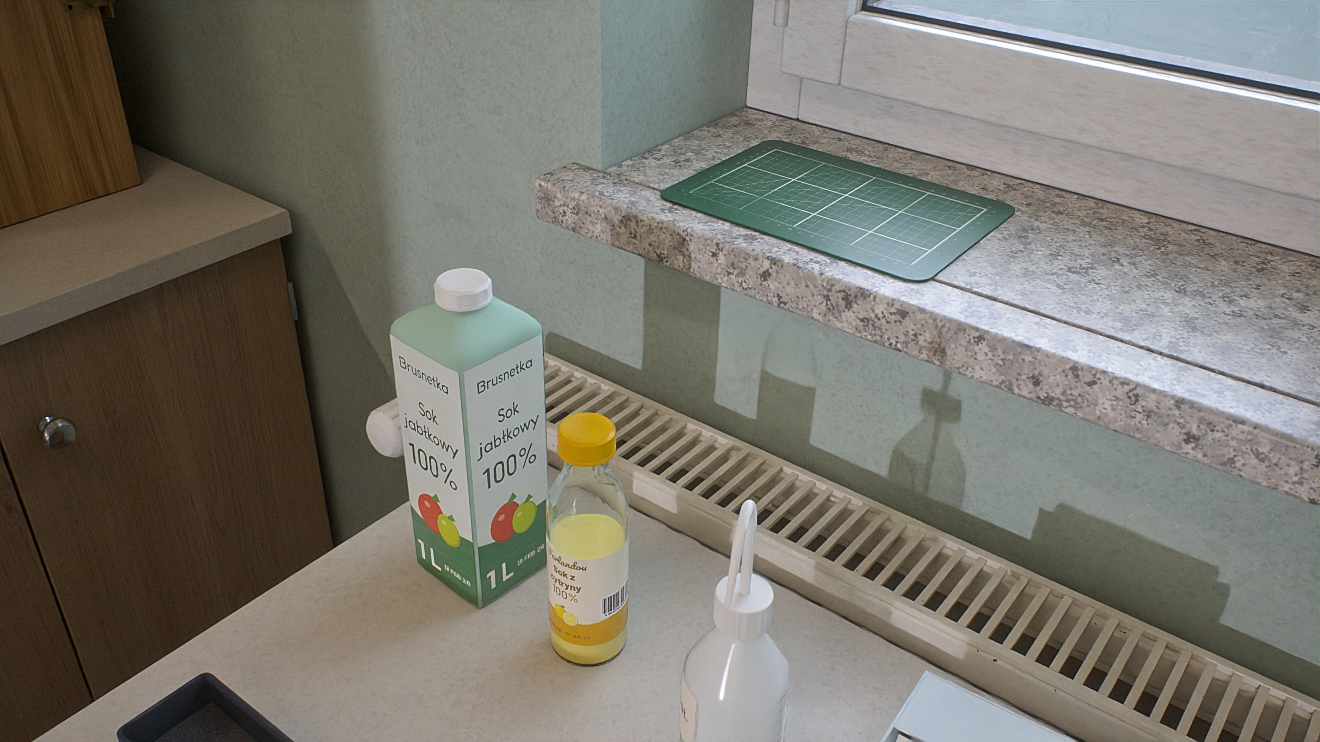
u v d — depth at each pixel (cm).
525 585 79.2
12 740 121.6
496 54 96.0
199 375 124.6
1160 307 75.1
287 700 69.9
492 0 93.6
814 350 87.6
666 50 95.4
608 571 68.5
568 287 102.8
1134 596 78.8
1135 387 66.9
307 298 133.1
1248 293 77.2
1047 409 76.9
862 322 77.4
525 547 77.9
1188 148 82.7
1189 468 72.2
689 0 95.5
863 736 68.5
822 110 103.4
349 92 111.2
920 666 73.5
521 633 75.2
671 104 98.8
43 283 107.9
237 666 72.2
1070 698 70.1
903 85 94.9
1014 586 77.6
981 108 91.5
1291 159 78.8
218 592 138.1
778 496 89.7
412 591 78.4
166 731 66.8
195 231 118.6
